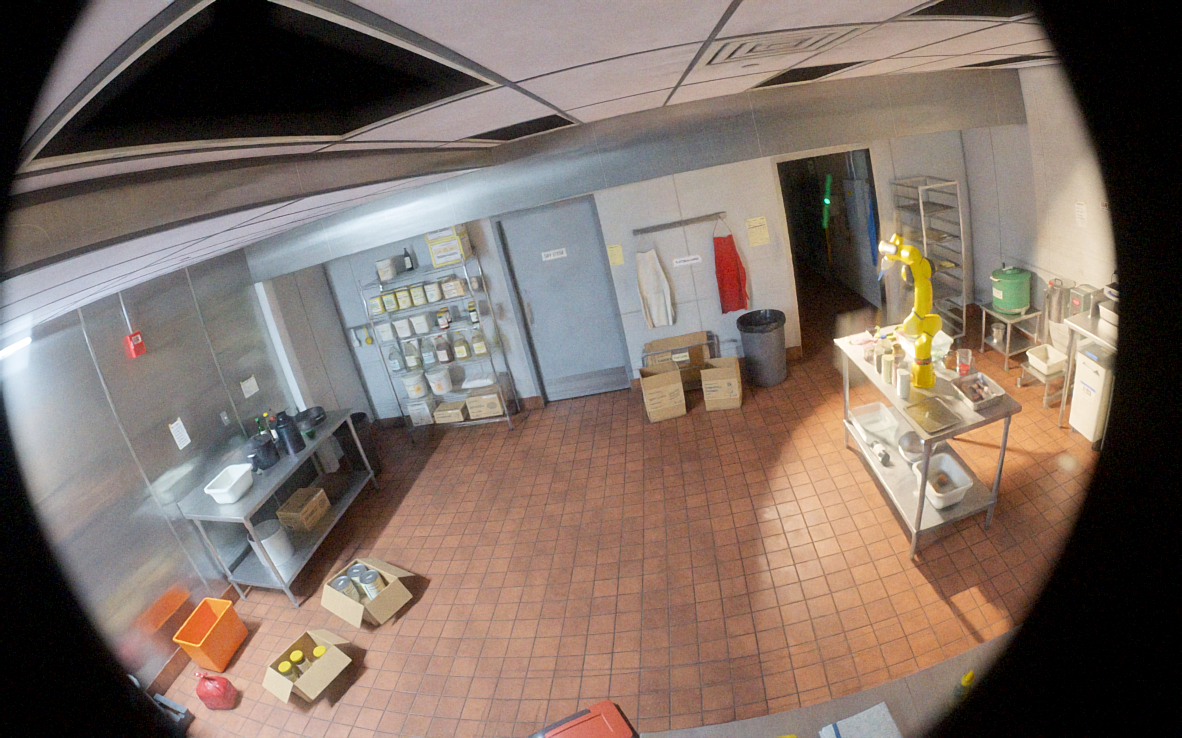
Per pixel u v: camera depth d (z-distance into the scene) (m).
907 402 2.549
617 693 2.279
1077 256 2.946
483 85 1.487
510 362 5.957
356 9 0.601
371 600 3.095
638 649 2.550
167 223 1.018
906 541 2.601
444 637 2.924
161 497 3.045
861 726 0.996
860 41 1.697
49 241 0.676
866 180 5.453
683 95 3.134
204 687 2.258
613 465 4.537
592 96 2.315
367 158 2.091
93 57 0.375
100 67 0.402
